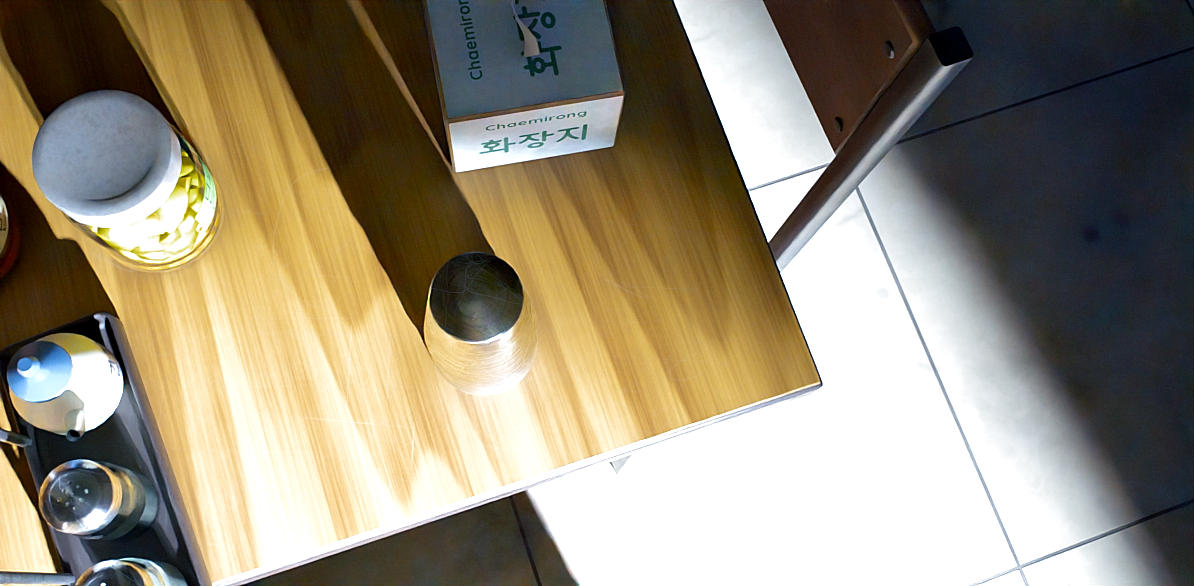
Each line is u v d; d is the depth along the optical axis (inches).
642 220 29.73
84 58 30.00
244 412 27.87
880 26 27.27
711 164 30.24
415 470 27.75
